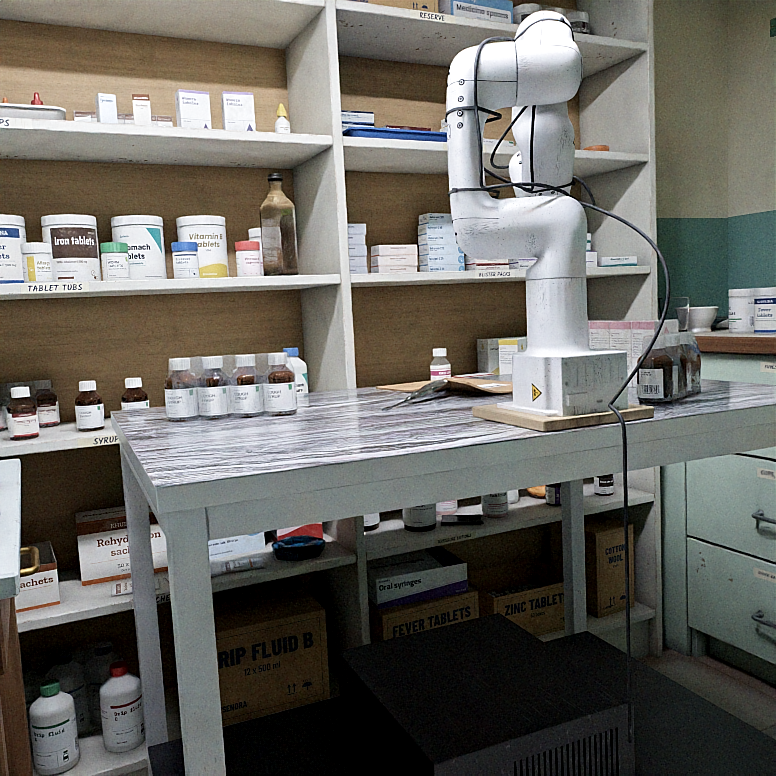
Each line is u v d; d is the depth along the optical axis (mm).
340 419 1122
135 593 1365
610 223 2127
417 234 1998
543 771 1087
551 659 1290
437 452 850
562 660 1284
